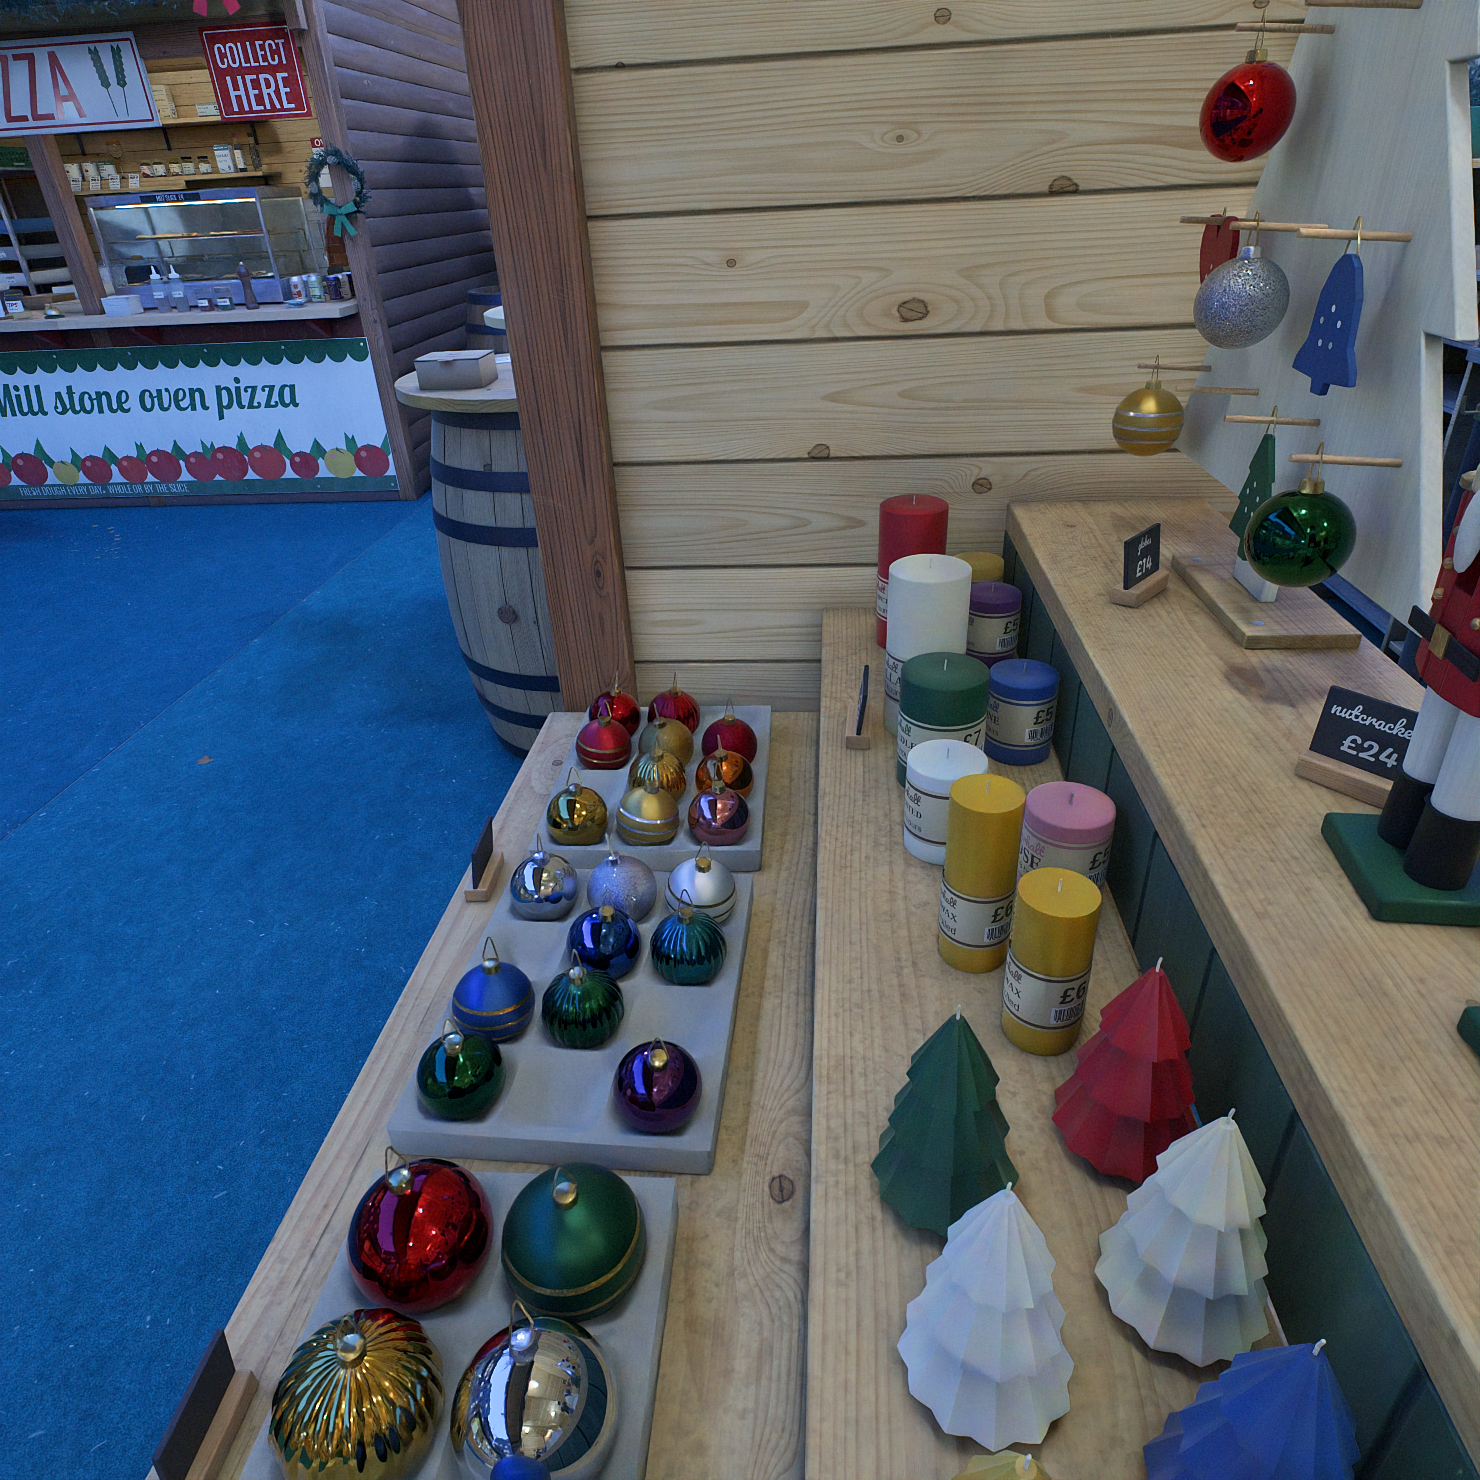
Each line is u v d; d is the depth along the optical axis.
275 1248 0.598
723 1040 0.694
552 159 0.910
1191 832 0.523
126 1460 1.223
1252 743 0.599
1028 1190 0.476
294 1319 0.559
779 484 1.073
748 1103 0.676
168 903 2.210
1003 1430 0.371
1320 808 0.536
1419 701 0.634
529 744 2.620
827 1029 0.572
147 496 5.220
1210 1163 0.374
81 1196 1.557
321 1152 0.657
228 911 2.174
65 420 5.040
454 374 2.203
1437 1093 0.371
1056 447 1.028
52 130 4.378
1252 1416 0.310
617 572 1.110
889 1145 0.470
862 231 0.944
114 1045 1.838
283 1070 1.765
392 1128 0.641
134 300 4.663
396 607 3.761
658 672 1.201
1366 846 0.482
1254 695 0.652
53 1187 1.574
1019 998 0.537
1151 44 0.853
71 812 2.570
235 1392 0.513
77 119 4.347
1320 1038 0.397
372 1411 0.446
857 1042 0.563
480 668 2.532
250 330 4.742
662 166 0.932
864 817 0.760
